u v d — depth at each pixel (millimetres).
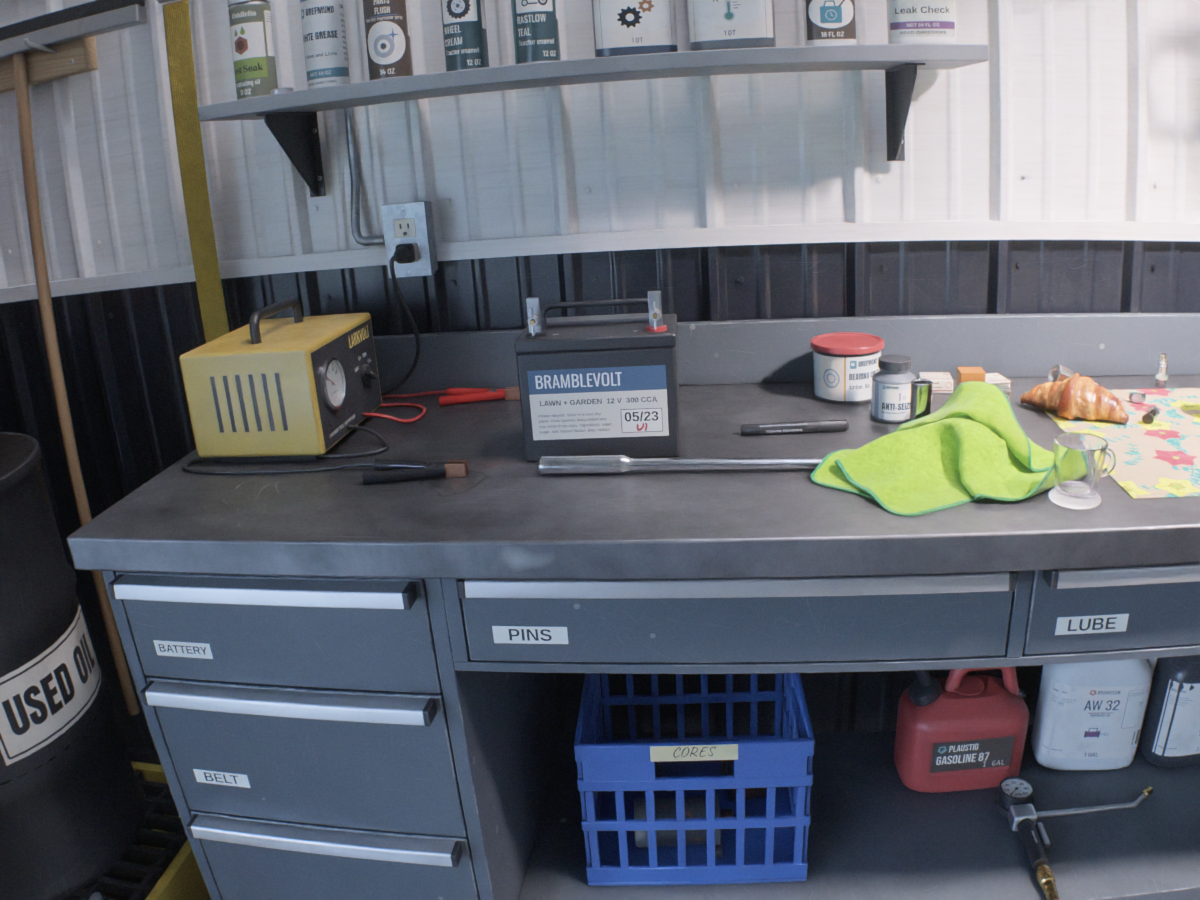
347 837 1156
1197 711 1372
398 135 1441
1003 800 1378
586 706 1350
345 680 1082
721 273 1442
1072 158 1322
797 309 1456
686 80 1362
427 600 1038
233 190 1502
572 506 1033
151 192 1519
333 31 1270
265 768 1149
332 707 1066
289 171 1461
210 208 1448
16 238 1579
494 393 1459
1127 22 1238
